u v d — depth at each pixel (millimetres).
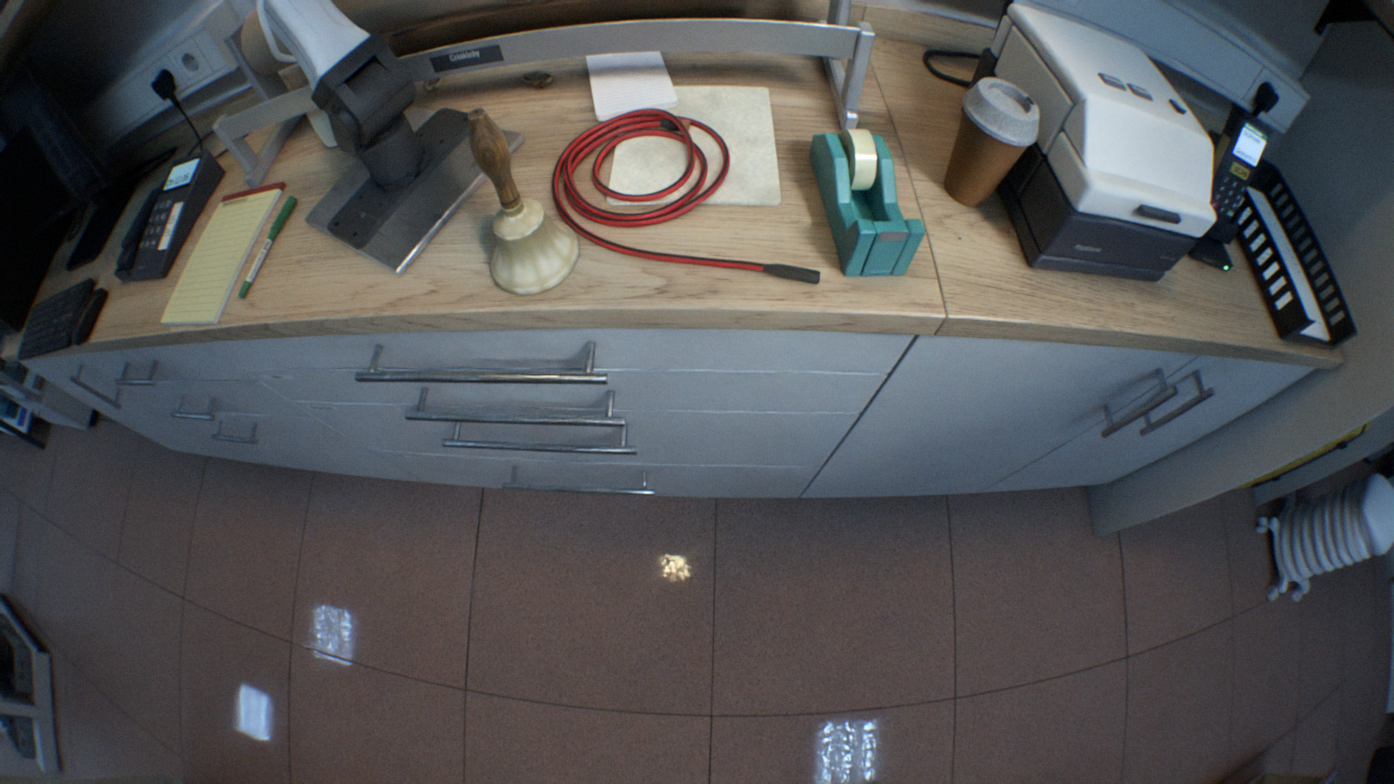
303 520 1245
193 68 463
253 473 1302
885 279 427
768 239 445
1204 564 1081
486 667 1103
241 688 1028
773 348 519
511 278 423
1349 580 895
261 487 1284
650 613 1156
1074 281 426
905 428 724
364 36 337
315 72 323
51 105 273
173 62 428
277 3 267
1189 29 372
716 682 1088
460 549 1220
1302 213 421
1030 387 580
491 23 576
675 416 700
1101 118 304
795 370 563
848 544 1204
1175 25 378
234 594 1145
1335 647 800
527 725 1048
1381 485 564
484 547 1222
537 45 424
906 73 554
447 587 1181
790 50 429
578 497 1269
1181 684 944
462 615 1154
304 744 982
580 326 450
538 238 402
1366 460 1068
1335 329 377
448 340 517
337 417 766
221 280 458
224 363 575
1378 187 239
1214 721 862
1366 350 325
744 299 421
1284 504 1106
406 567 1199
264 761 941
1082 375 542
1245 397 576
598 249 446
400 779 971
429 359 559
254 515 1248
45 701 752
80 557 1135
